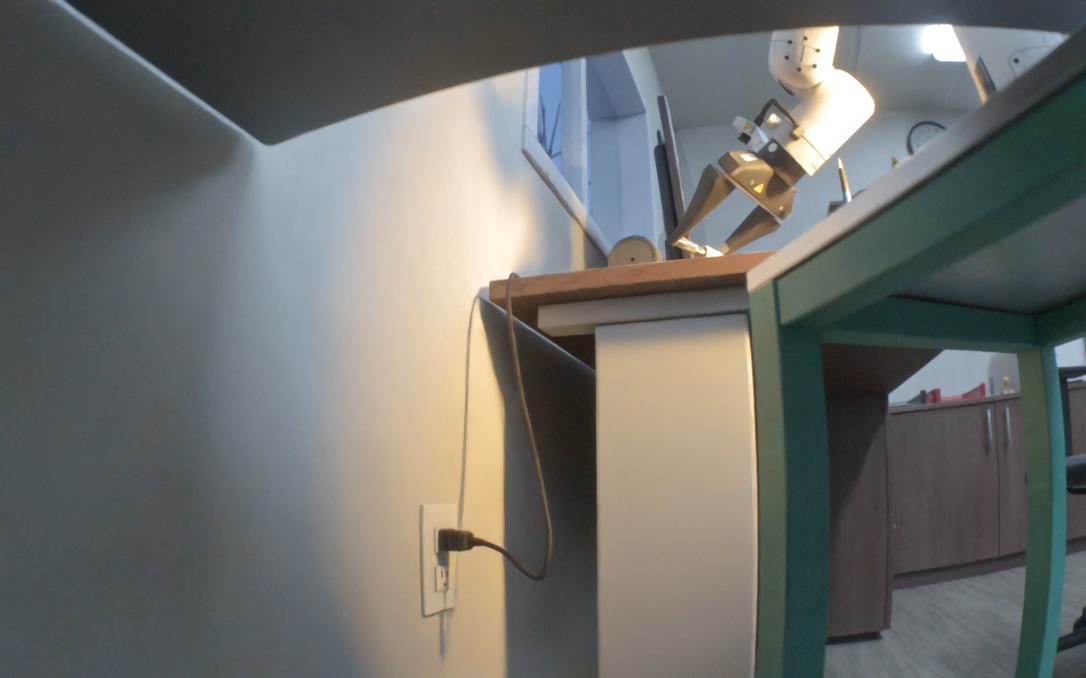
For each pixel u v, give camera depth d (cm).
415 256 60.3
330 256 47.1
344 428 47.0
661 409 67.5
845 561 144.8
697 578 61.4
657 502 64.9
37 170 20.6
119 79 25.7
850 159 290.3
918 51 236.1
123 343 27.0
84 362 24.1
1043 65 16.7
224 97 31.3
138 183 28.1
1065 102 16.0
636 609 62.4
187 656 26.8
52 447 21.2
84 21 22.0
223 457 33.9
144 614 24.7
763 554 36.9
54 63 20.6
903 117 285.8
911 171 25.7
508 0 26.4
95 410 24.5
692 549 62.4
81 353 23.9
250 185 38.0
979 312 44.3
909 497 204.1
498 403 76.7
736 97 291.8
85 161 24.0
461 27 28.2
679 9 27.0
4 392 18.5
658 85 275.5
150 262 29.2
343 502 45.5
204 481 31.9
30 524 18.7
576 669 94.6
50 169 21.5
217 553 31.7
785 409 36.7
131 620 23.6
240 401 36.1
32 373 20.5
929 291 41.1
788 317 37.2
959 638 118.4
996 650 100.4
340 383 47.1
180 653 26.4
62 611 19.1
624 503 66.0
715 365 66.9
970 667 95.6
